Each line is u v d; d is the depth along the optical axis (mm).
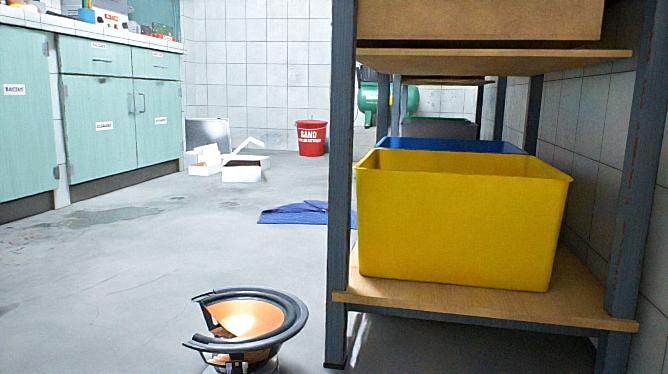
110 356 987
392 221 957
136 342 1044
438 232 944
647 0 768
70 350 1006
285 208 2218
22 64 1905
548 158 1560
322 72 4374
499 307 869
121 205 2266
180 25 4289
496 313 864
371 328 1131
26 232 1812
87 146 2302
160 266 1496
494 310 864
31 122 1966
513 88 2267
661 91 759
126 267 1481
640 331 860
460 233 936
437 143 1654
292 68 4420
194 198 2448
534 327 904
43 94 2019
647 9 766
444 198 926
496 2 837
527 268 927
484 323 921
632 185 793
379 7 876
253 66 4487
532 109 1613
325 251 1674
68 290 1303
